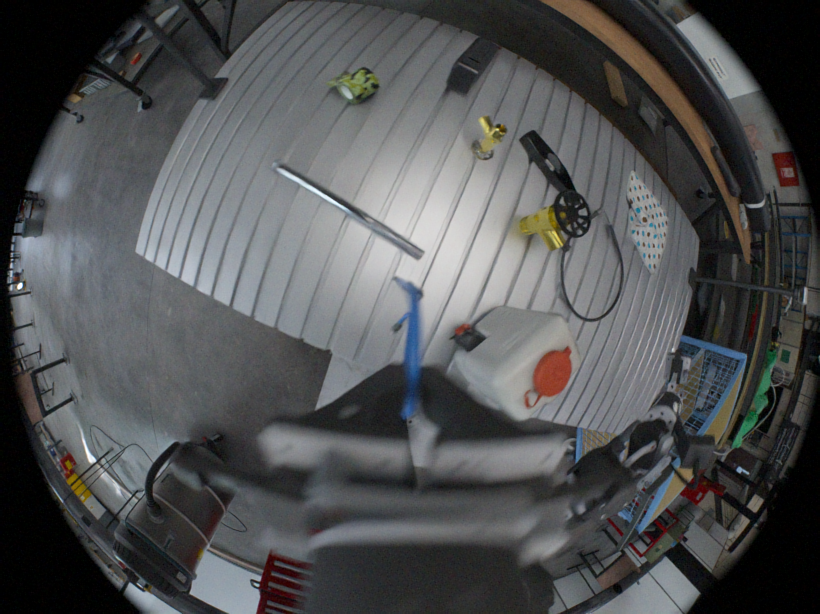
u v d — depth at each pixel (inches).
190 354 42.28
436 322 16.92
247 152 13.04
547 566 77.92
